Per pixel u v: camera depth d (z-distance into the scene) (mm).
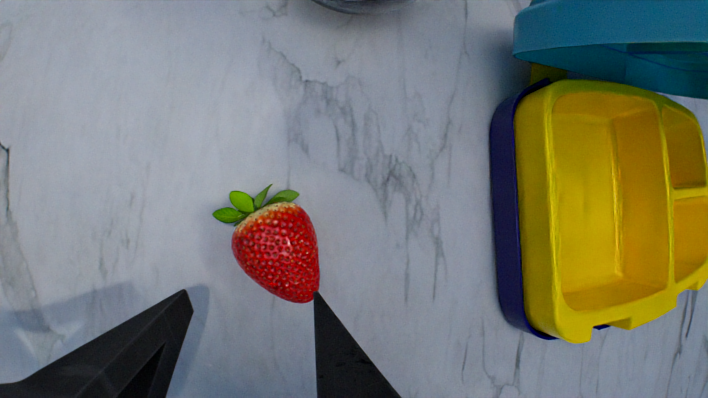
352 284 169
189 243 153
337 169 172
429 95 188
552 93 153
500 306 188
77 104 143
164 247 150
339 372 70
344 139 174
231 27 165
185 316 104
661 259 178
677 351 237
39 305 130
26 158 134
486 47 201
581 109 194
